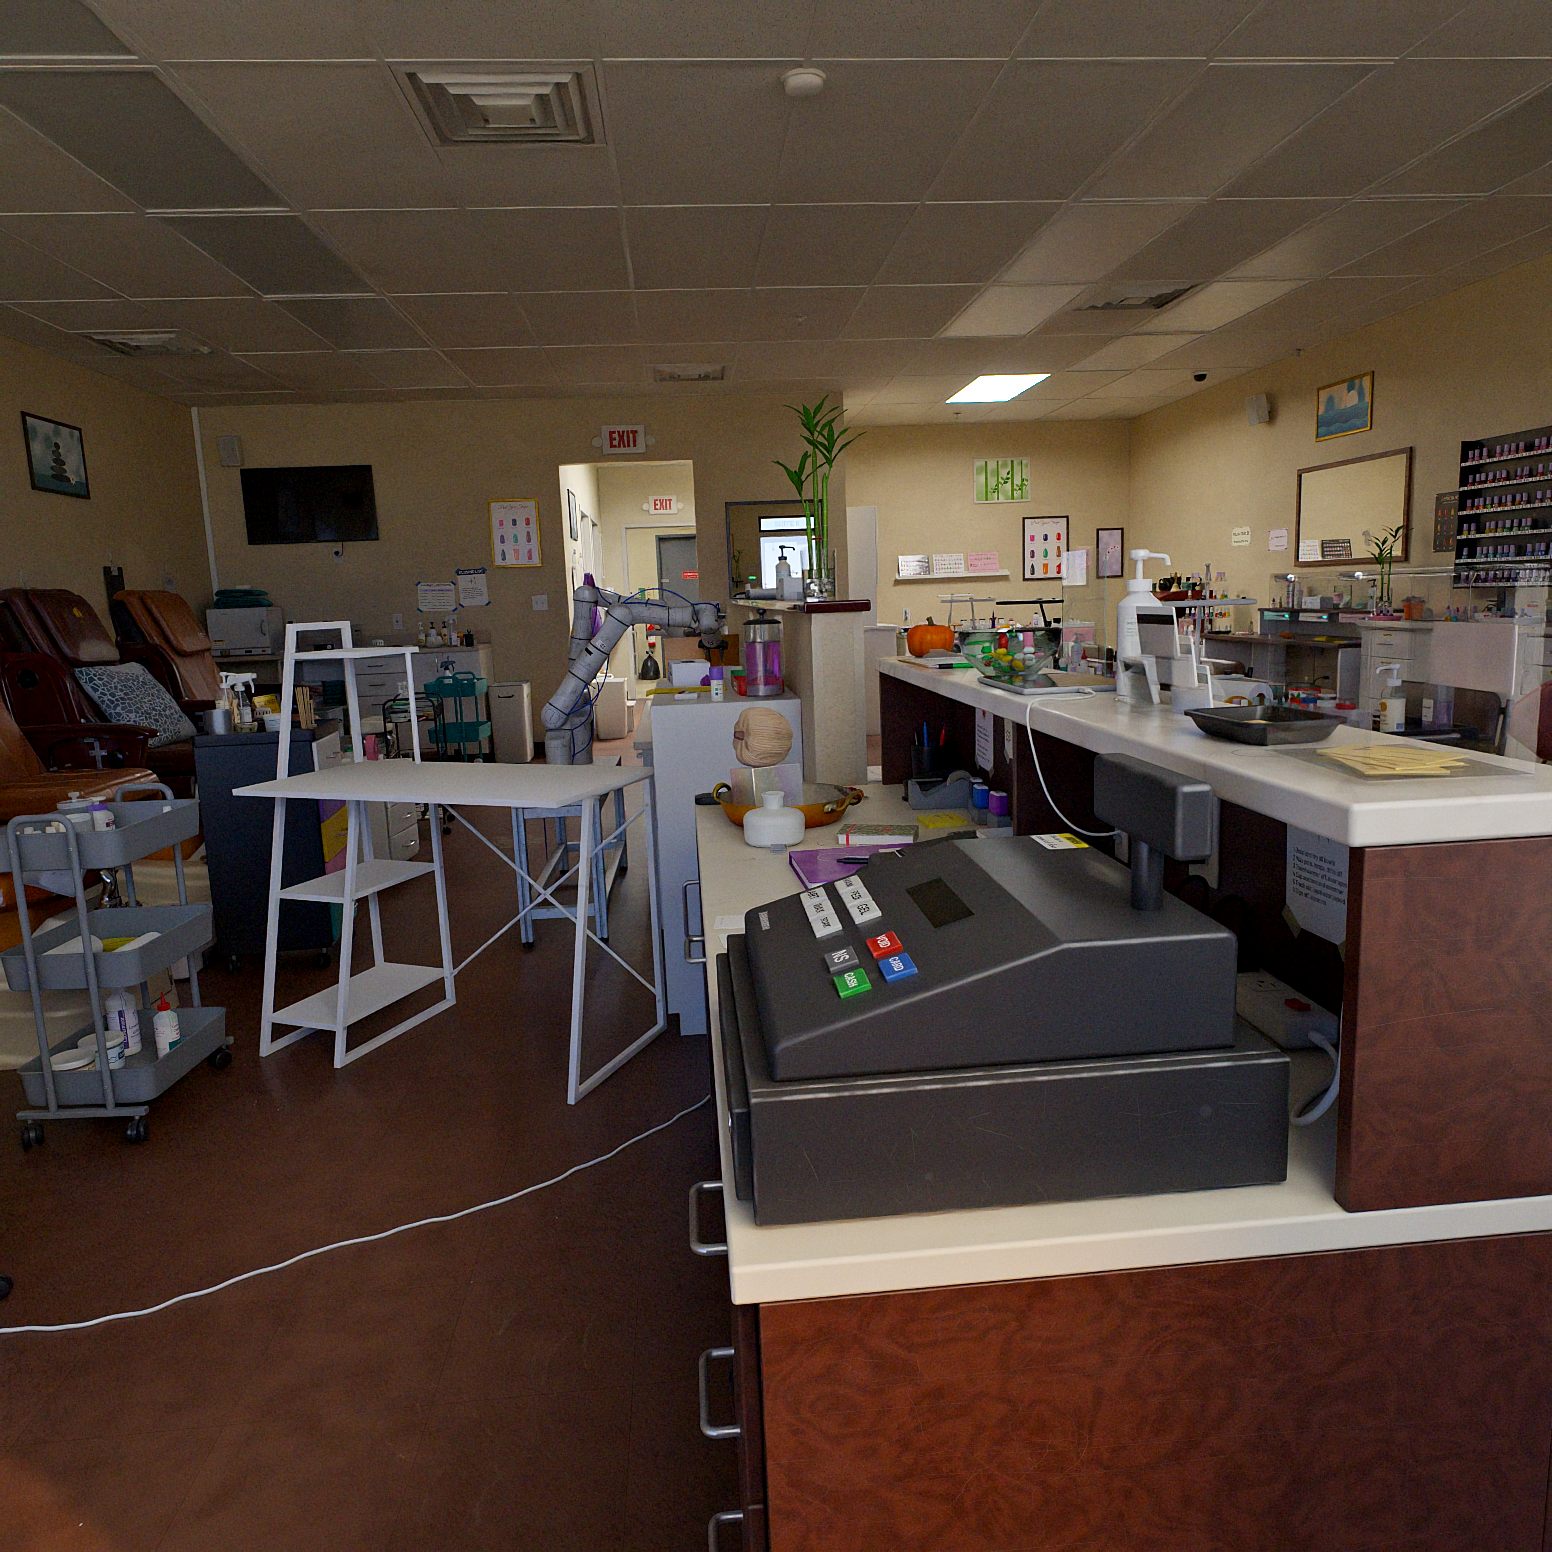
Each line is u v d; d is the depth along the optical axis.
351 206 4.276
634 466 13.017
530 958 3.792
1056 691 1.510
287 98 3.356
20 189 3.974
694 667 3.539
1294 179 4.398
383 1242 2.128
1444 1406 0.800
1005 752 2.109
